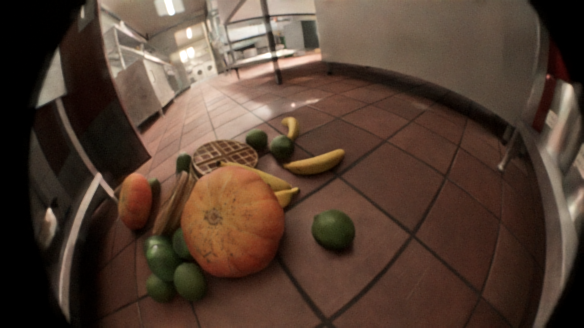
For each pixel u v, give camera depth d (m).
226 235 0.183
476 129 0.446
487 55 0.224
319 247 0.255
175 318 0.152
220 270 0.174
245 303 0.193
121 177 0.495
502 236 0.158
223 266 0.172
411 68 0.587
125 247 0.253
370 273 0.210
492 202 0.221
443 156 0.359
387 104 0.627
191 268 0.187
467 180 0.288
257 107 0.771
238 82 1.613
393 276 0.198
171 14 1.705
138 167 0.563
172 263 0.180
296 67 1.698
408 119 0.520
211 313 0.175
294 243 0.265
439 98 0.694
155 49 2.170
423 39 0.435
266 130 0.565
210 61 6.256
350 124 0.522
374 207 0.293
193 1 1.719
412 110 0.575
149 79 1.044
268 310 0.185
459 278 0.155
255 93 1.007
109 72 0.219
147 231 0.300
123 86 0.814
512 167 0.263
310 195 0.338
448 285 0.155
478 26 0.174
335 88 0.839
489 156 0.325
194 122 0.851
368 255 0.231
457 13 0.212
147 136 1.063
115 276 0.171
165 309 0.160
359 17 0.600
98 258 0.189
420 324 0.129
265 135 0.455
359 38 0.703
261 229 0.194
